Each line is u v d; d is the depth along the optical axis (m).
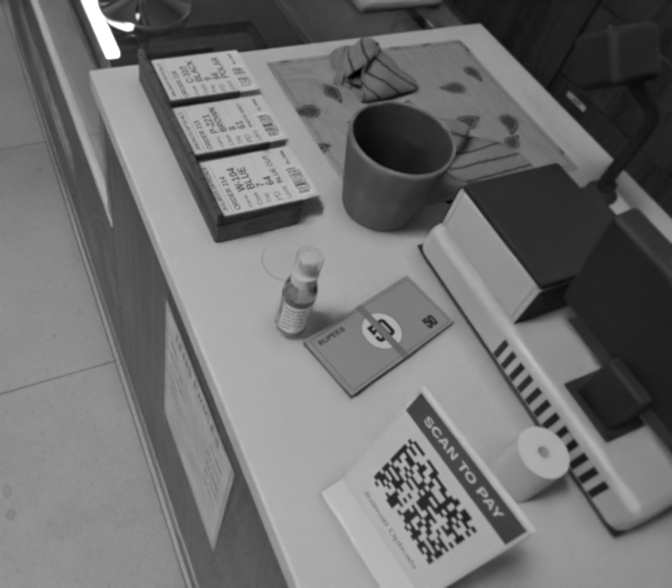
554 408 0.514
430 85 0.829
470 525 0.385
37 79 1.632
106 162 0.876
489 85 0.850
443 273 0.608
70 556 1.258
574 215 0.561
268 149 0.666
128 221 0.817
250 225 0.613
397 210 0.618
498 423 0.544
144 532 1.306
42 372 1.482
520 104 0.837
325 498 0.476
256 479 0.482
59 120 1.344
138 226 0.756
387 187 0.587
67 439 1.397
